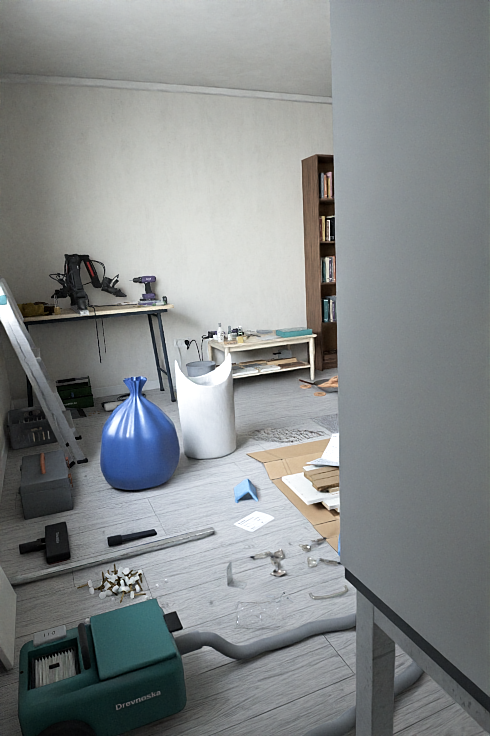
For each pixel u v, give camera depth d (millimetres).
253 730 1199
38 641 1243
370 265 470
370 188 455
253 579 1786
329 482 2246
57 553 1944
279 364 4589
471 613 409
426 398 426
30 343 3009
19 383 4128
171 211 4370
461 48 344
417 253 412
